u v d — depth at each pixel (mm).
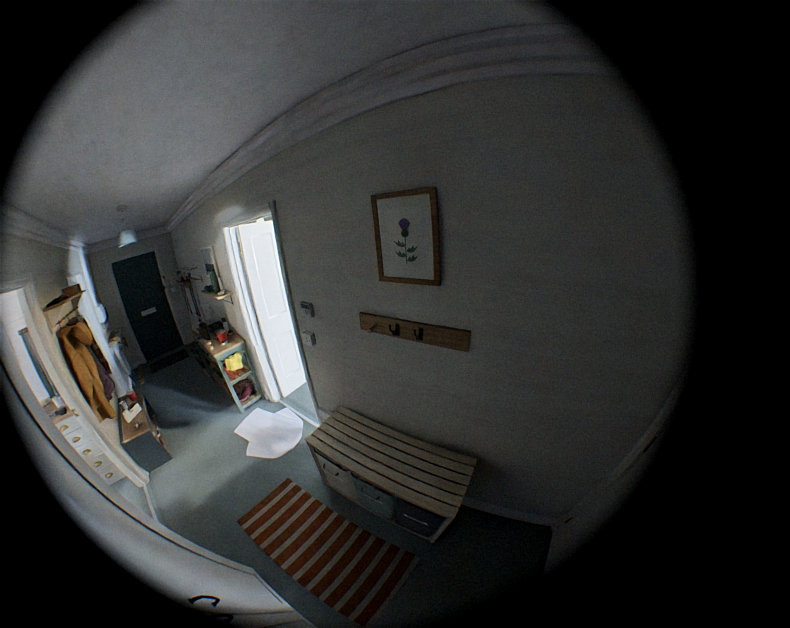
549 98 348
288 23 320
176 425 1926
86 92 221
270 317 2248
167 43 245
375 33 390
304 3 258
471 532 793
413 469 898
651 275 287
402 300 927
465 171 614
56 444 175
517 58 322
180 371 3027
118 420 1349
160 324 3546
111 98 315
